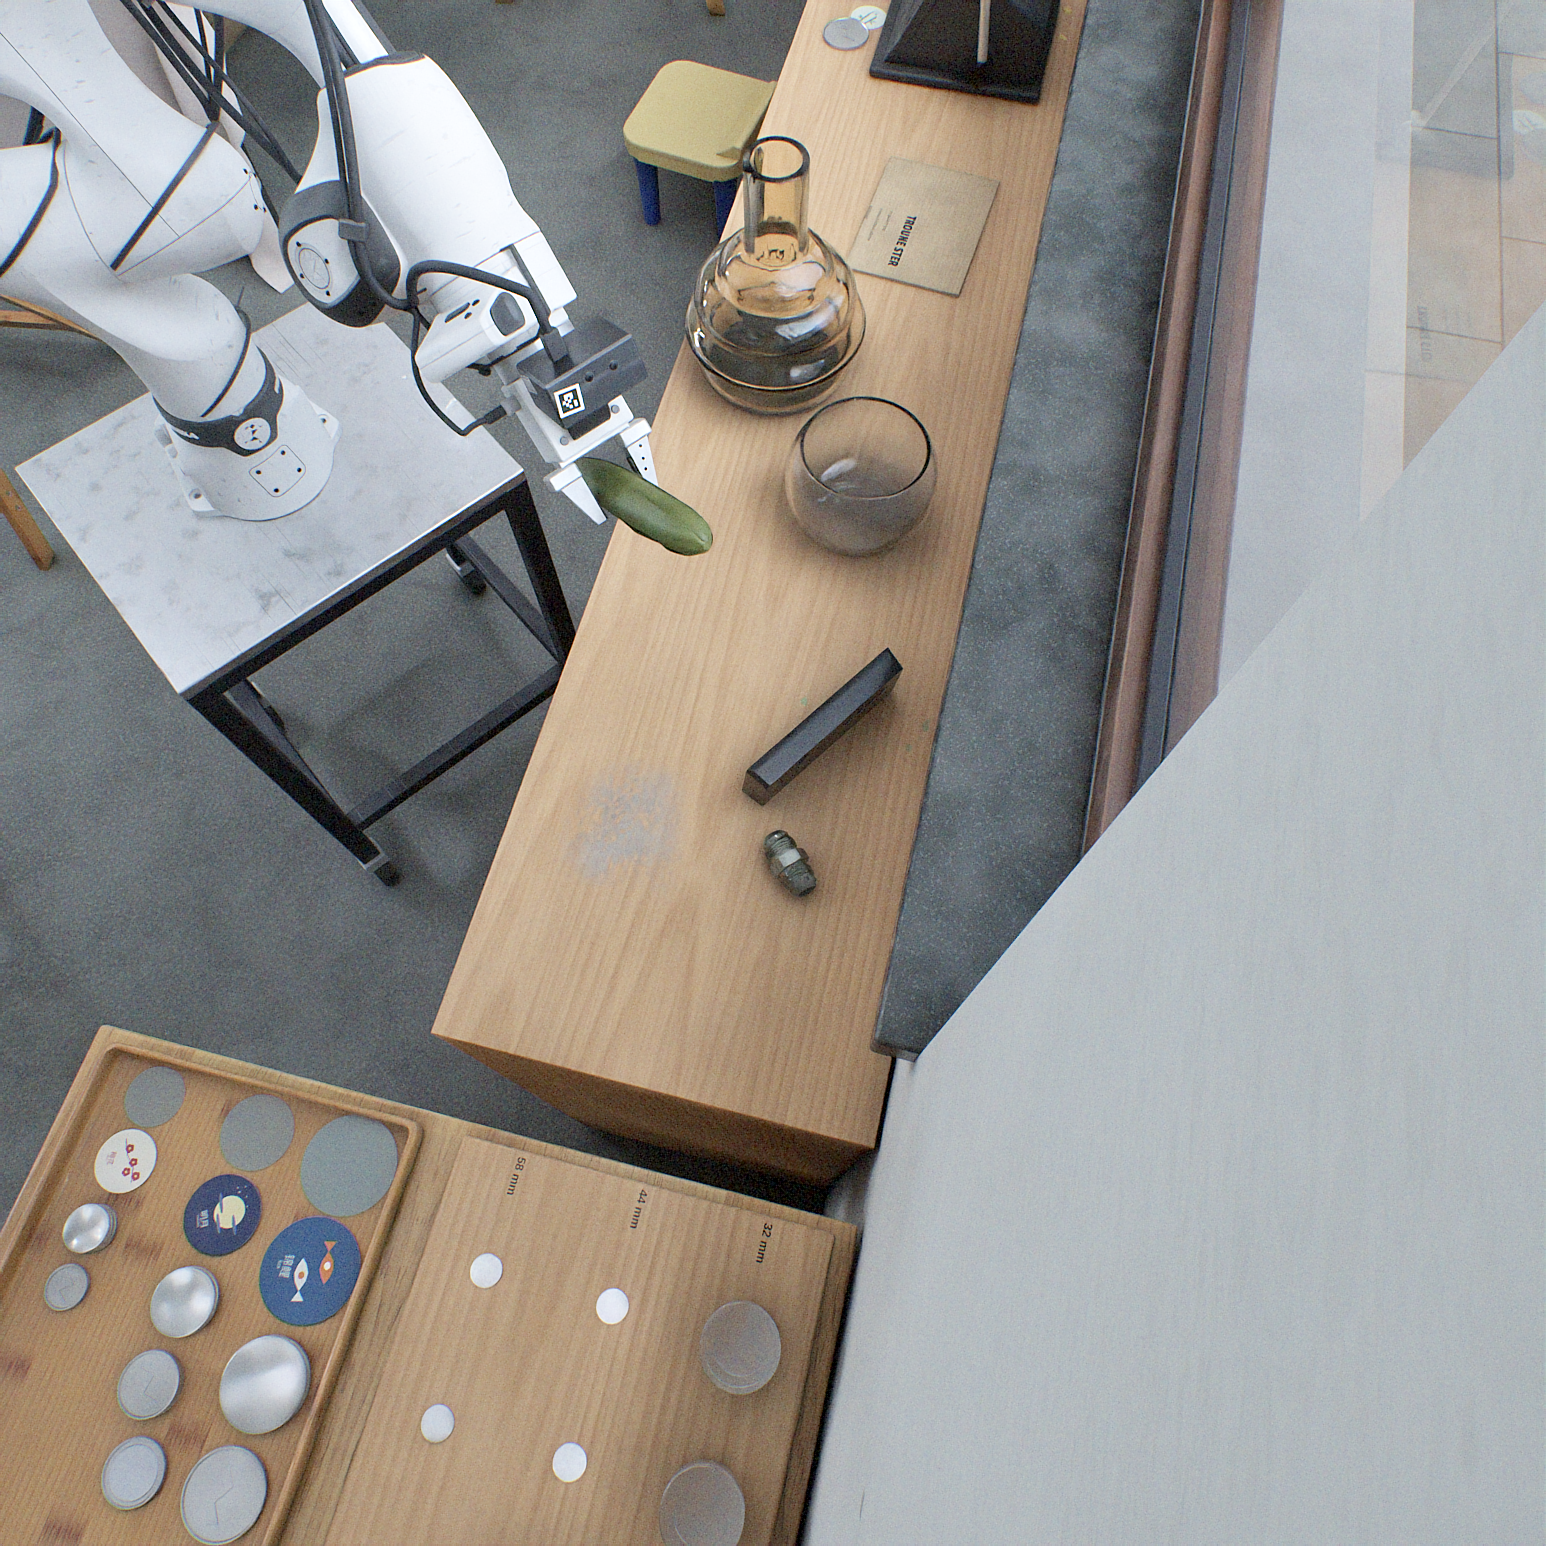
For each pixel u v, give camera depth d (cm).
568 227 228.2
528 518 130.0
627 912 88.8
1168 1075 20.4
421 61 67.5
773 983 86.5
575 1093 104.9
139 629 114.8
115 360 214.0
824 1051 84.4
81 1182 79.3
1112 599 80.1
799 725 88.8
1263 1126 15.8
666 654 98.2
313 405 125.4
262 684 185.9
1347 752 15.8
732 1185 154.5
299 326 131.3
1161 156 98.4
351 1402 74.2
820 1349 75.5
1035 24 120.1
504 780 178.9
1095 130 99.7
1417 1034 12.3
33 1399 73.8
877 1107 82.8
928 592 100.8
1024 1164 30.9
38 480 122.4
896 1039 67.6
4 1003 164.5
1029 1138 31.1
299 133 239.4
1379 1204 12.3
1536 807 11.0
